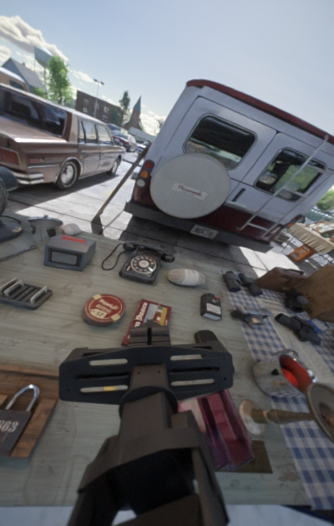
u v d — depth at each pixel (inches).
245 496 10.81
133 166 69.75
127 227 95.77
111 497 3.34
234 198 70.87
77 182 134.54
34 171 79.73
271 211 74.45
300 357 21.50
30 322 15.34
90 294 19.86
